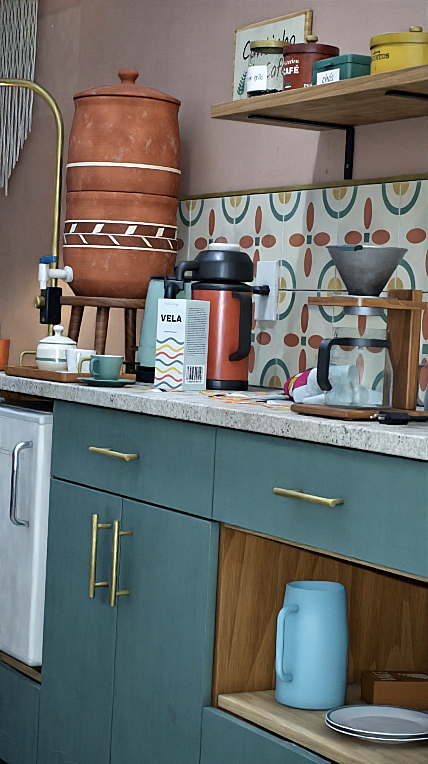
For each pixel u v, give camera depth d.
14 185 4.484
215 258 3.064
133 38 3.849
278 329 3.218
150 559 2.700
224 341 3.065
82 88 4.100
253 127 3.343
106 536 2.851
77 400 2.935
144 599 2.715
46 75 4.305
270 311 3.230
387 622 2.692
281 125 3.054
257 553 2.556
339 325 3.027
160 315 3.009
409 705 2.491
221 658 2.534
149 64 3.771
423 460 2.064
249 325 3.037
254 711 2.437
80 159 3.416
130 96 3.385
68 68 4.180
